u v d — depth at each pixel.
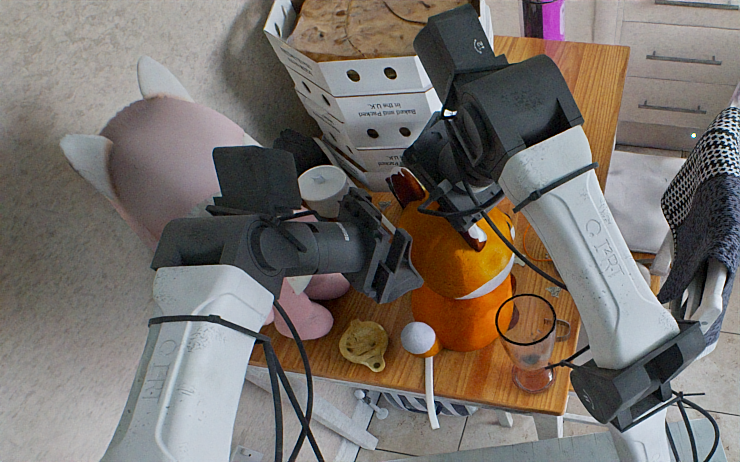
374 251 0.488
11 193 0.541
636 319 0.338
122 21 0.626
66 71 0.574
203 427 0.309
